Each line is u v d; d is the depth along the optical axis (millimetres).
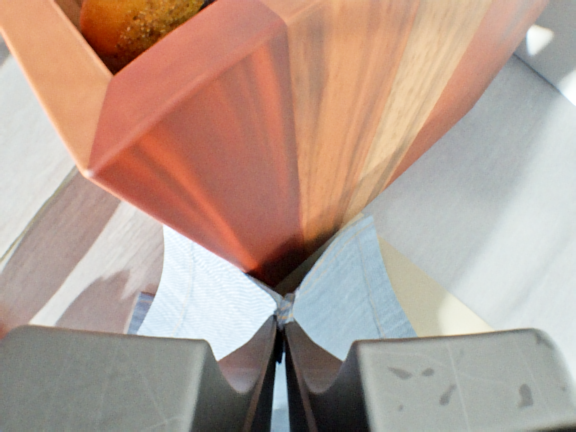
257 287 136
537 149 263
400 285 247
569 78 254
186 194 57
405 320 239
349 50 56
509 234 250
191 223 67
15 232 270
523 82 277
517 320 237
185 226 66
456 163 264
